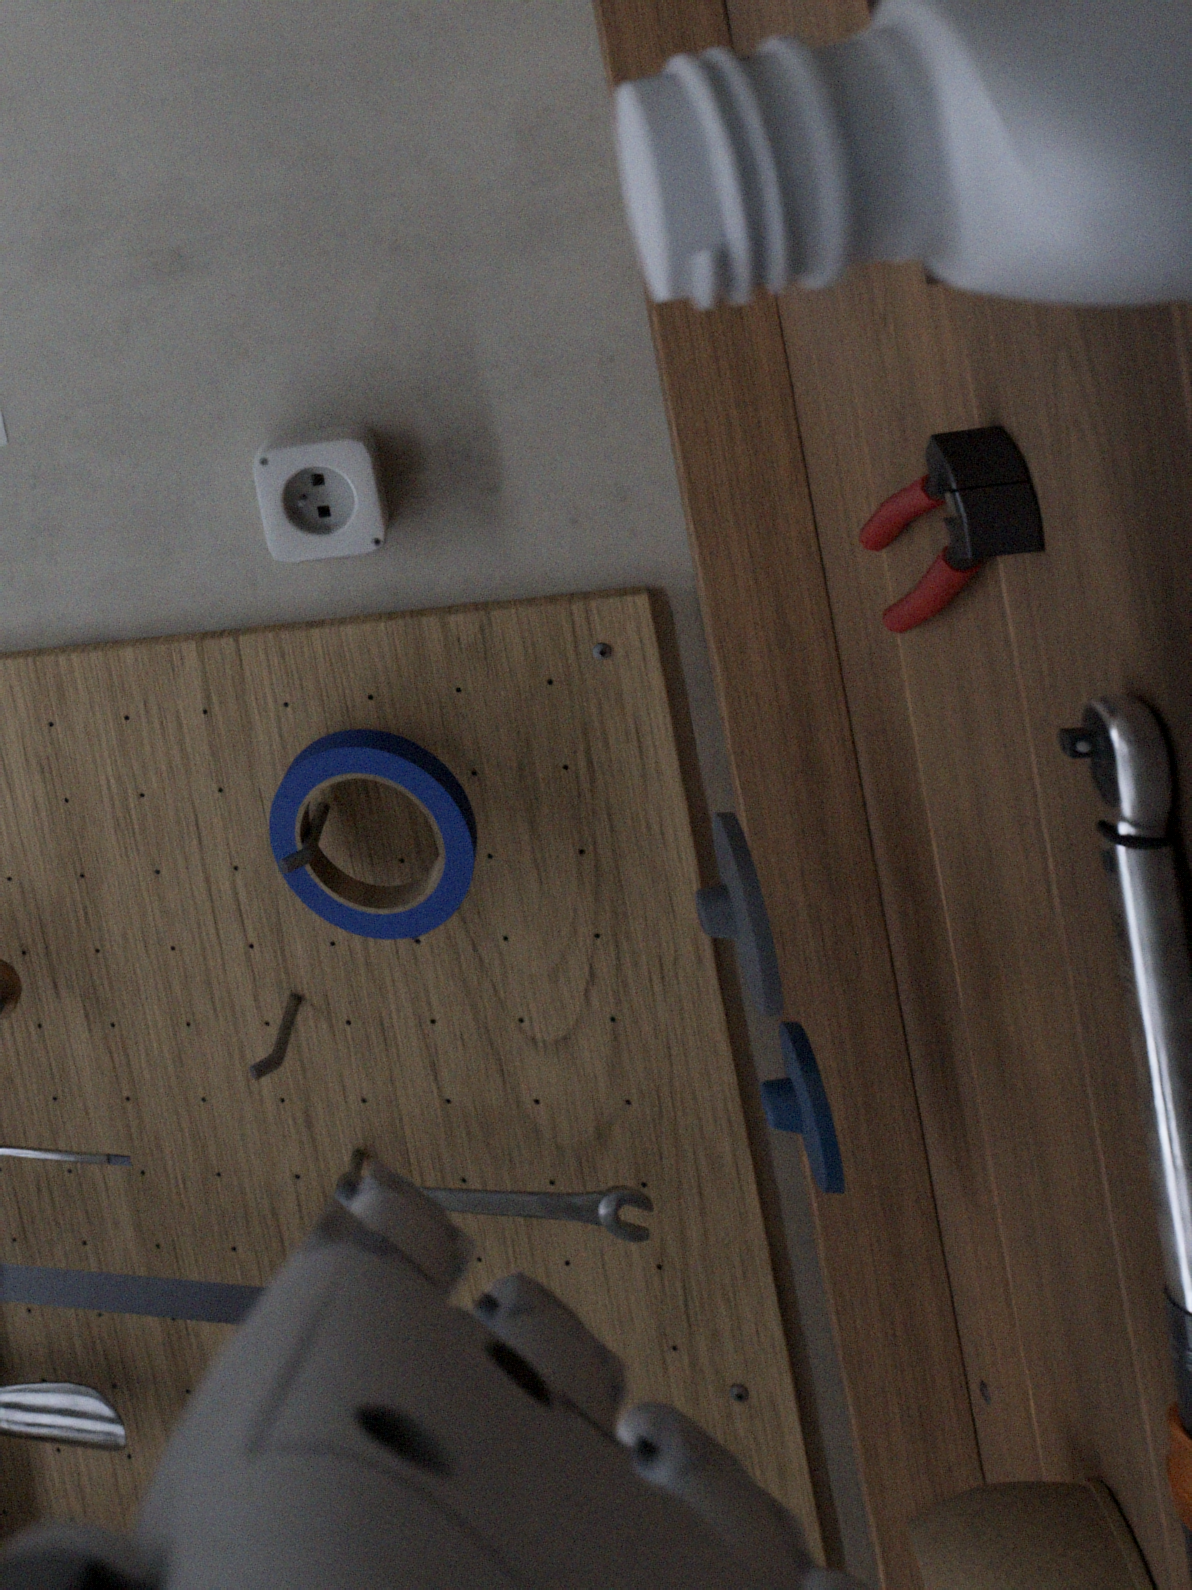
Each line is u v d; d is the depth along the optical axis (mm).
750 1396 752
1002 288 112
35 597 846
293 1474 81
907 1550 730
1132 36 103
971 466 409
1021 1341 595
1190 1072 346
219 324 795
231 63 777
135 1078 841
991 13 109
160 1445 862
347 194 766
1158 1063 350
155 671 809
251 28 772
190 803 811
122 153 801
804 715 702
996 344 411
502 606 750
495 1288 178
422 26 745
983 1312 651
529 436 750
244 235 785
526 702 748
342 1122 804
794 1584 126
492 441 756
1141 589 345
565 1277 775
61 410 829
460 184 747
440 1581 73
